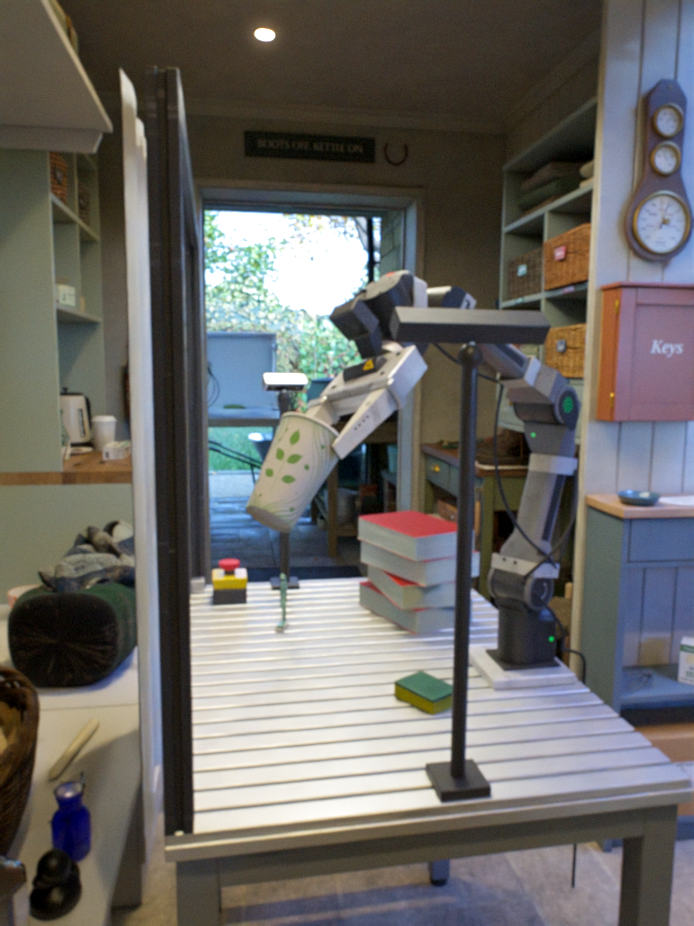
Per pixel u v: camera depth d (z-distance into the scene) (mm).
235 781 824
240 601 1438
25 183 2098
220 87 3033
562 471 1114
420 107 3245
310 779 835
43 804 1221
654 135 1772
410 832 776
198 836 736
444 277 3457
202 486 1508
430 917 1615
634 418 1790
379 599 1379
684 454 1929
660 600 1971
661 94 1762
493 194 3442
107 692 1641
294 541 5088
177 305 662
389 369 815
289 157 3259
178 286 660
